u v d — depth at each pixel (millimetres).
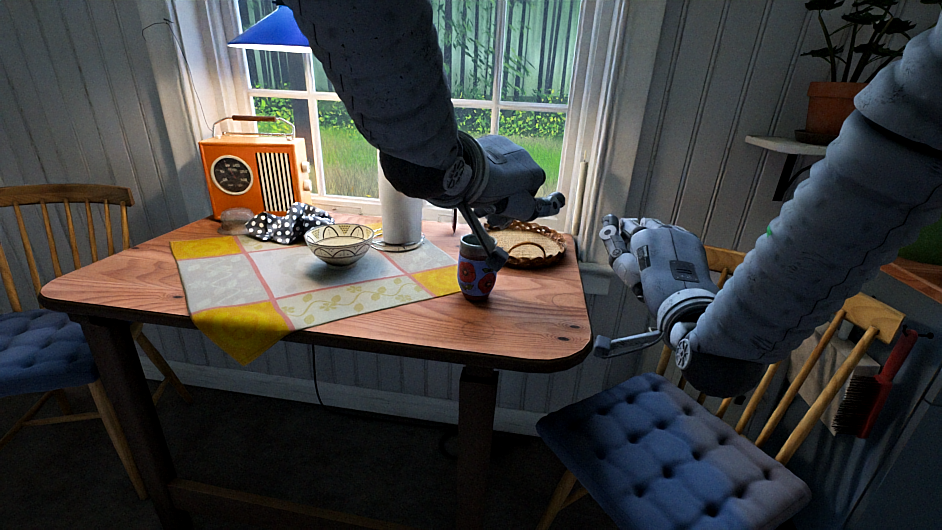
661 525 722
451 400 1555
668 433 907
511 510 1276
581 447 868
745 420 965
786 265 347
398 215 1114
